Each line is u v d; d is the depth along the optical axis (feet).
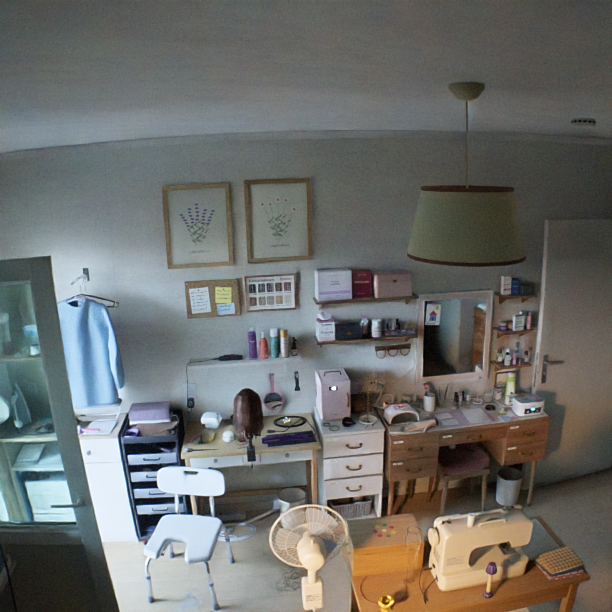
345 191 10.905
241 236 10.876
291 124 8.805
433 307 11.611
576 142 11.192
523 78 4.143
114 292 10.831
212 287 11.017
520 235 4.683
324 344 11.128
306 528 6.602
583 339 11.779
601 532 10.593
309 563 5.968
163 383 11.431
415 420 11.319
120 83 3.965
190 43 2.896
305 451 10.750
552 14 2.273
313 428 11.156
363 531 7.164
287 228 10.916
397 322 11.489
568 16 2.277
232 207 10.713
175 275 10.904
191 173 10.450
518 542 6.507
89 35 2.487
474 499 12.392
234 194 10.655
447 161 10.996
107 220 10.463
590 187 11.520
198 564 10.524
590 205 11.626
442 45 3.095
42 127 6.349
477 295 11.679
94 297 10.310
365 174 10.867
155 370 11.339
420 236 4.797
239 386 11.652
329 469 10.879
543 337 11.528
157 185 10.423
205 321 11.213
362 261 11.304
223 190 10.578
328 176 10.790
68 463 6.941
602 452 12.798
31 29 2.226
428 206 4.713
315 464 10.851
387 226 11.186
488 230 4.460
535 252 11.734
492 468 13.018
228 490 12.252
